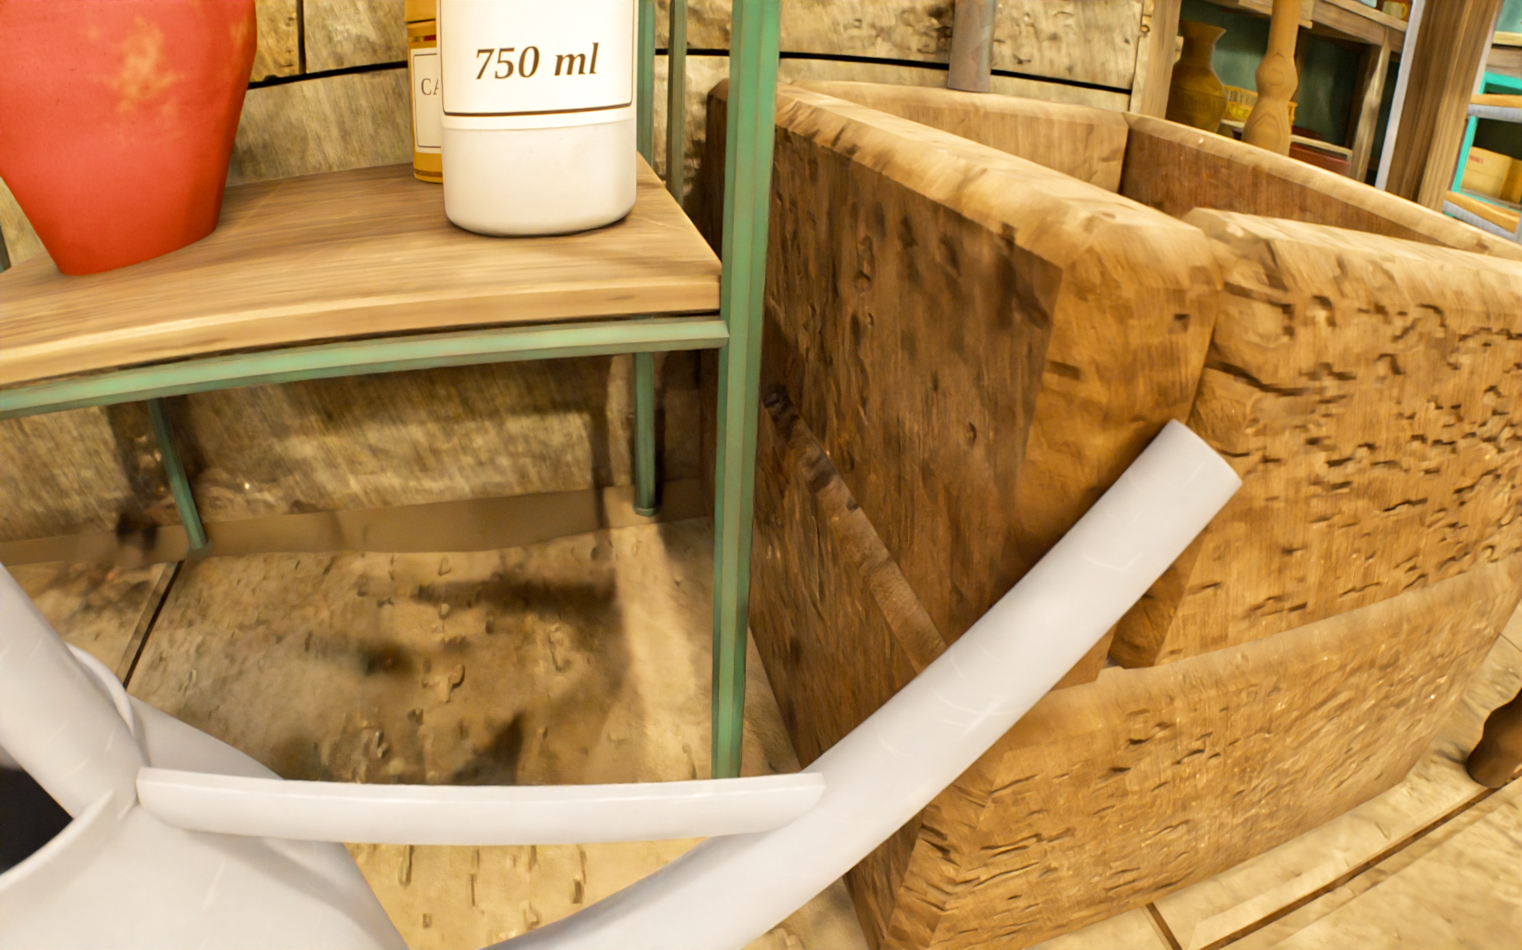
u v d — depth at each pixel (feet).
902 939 0.918
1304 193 1.245
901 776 0.569
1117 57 1.731
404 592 1.645
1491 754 1.173
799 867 0.592
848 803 0.581
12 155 0.701
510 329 0.772
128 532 1.702
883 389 0.823
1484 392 0.660
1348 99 10.994
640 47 1.415
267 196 1.200
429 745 1.301
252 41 0.888
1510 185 7.957
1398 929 0.975
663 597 1.689
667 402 1.918
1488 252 0.910
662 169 1.637
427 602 1.623
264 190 1.253
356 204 1.099
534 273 0.794
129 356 0.671
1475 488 0.745
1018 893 0.882
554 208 0.885
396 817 0.502
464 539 1.809
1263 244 0.530
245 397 1.634
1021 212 0.574
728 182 0.742
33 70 0.638
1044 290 0.530
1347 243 0.578
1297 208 1.268
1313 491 0.644
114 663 1.347
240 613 1.533
